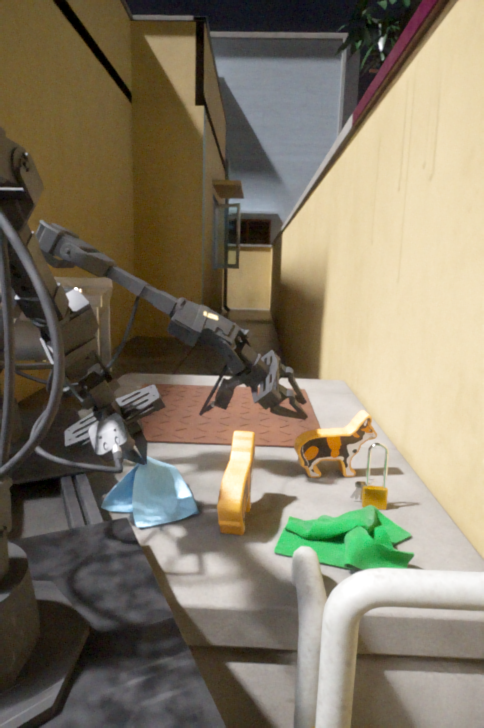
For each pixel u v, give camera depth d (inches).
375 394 51.99
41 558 22.10
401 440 42.52
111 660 16.50
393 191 47.51
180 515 29.37
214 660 22.76
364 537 24.61
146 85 232.06
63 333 22.74
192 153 237.13
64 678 15.32
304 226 136.70
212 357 200.70
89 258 31.04
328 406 54.51
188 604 22.07
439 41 36.36
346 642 13.68
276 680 22.58
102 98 190.35
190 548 26.33
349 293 68.14
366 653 22.20
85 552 22.64
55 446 35.65
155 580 20.76
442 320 34.09
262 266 445.47
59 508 30.27
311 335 111.81
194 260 246.78
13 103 122.17
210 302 300.28
